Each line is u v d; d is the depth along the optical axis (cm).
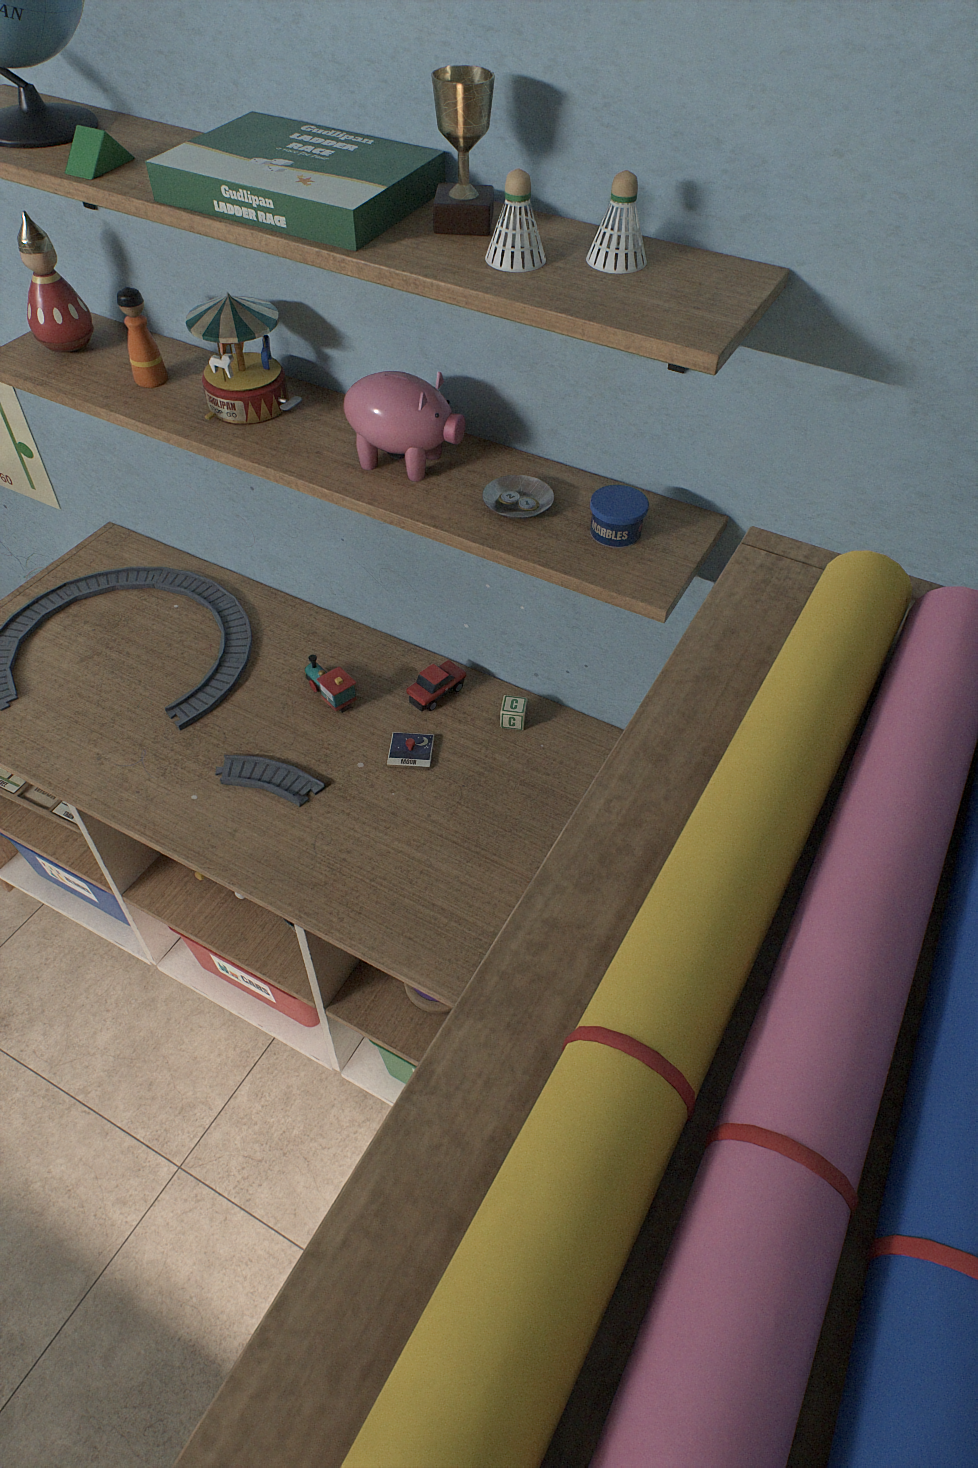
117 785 146.7
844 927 31.2
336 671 155.3
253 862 137.8
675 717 42.6
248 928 161.0
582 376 117.2
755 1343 23.5
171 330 146.9
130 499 182.3
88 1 116.9
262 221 100.9
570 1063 28.6
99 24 118.2
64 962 192.5
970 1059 28.5
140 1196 164.0
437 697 158.1
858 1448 23.0
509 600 149.5
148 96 121.5
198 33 112.5
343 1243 28.4
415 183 103.5
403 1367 23.8
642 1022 28.8
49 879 194.4
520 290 93.0
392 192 100.2
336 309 128.8
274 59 110.0
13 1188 164.6
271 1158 168.3
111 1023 184.2
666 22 88.9
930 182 87.0
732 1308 23.9
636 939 31.4
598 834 38.3
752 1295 24.1
